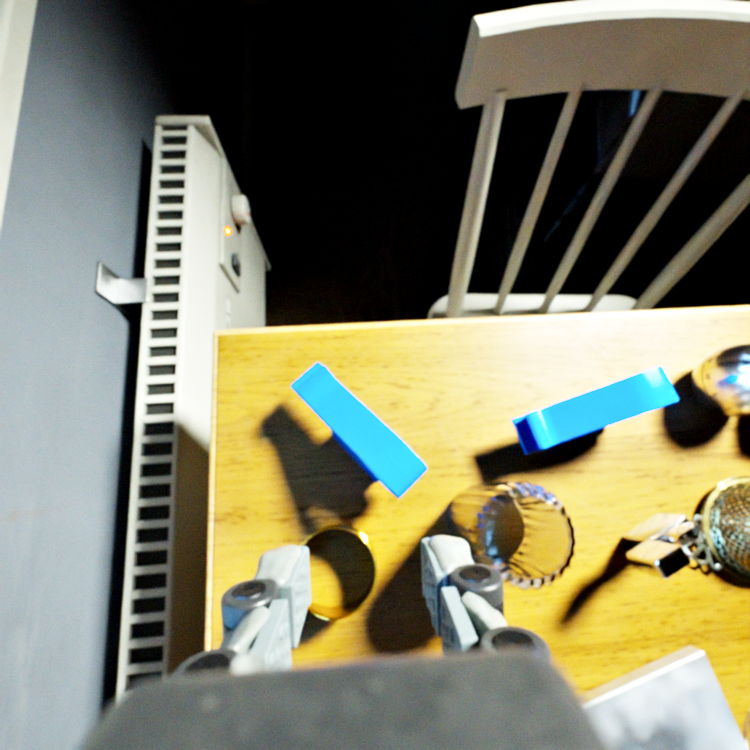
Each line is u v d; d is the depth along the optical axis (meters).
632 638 0.346
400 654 0.332
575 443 0.381
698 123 0.837
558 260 1.272
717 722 0.320
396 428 0.374
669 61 0.411
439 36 1.450
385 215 1.269
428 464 0.368
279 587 0.109
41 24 0.414
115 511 0.491
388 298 1.206
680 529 0.323
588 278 1.264
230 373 0.376
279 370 0.379
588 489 0.372
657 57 0.406
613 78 0.424
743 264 1.312
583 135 1.390
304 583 0.120
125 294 0.514
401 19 1.457
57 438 0.404
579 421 0.334
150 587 0.449
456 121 1.370
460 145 1.348
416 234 1.261
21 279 0.371
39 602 0.370
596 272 1.271
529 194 1.321
